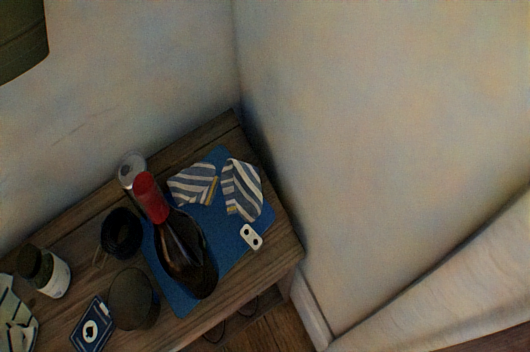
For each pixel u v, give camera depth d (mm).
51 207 623
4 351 449
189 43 583
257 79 597
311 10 331
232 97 760
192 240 407
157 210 330
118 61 514
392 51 242
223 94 735
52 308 531
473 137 194
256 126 730
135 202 506
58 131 521
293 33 392
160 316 535
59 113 500
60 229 604
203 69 648
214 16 574
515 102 153
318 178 494
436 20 188
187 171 653
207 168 655
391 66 250
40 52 337
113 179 696
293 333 966
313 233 620
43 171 551
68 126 529
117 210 581
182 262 404
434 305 273
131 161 490
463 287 225
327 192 480
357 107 321
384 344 444
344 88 331
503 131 168
